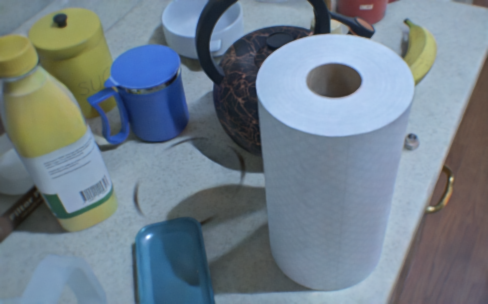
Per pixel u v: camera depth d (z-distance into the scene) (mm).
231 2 552
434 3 894
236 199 638
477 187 1747
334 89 458
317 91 456
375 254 535
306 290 552
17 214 622
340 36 461
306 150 400
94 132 732
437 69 778
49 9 786
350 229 470
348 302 540
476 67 776
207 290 547
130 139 719
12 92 492
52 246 608
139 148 706
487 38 821
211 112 745
